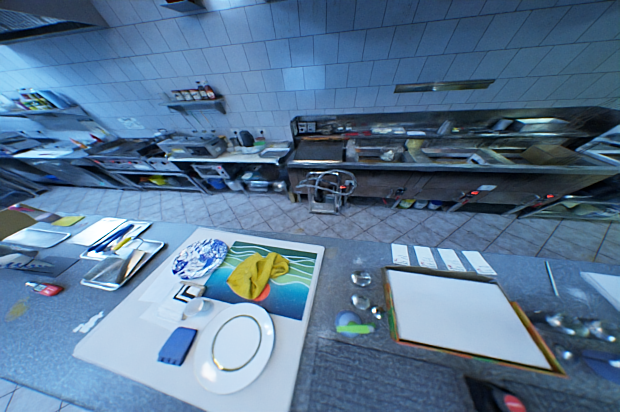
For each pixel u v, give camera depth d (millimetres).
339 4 1054
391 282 630
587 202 1441
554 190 1388
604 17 959
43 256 888
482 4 978
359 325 436
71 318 639
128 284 733
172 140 1713
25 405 965
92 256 863
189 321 593
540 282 633
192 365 502
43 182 3158
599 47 1059
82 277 724
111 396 472
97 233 978
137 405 456
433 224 1826
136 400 463
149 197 2621
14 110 1997
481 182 1424
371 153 1718
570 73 1181
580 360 469
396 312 554
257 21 1172
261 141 1877
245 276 693
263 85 1534
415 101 1474
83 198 2725
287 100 1623
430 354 498
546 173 1253
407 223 1861
